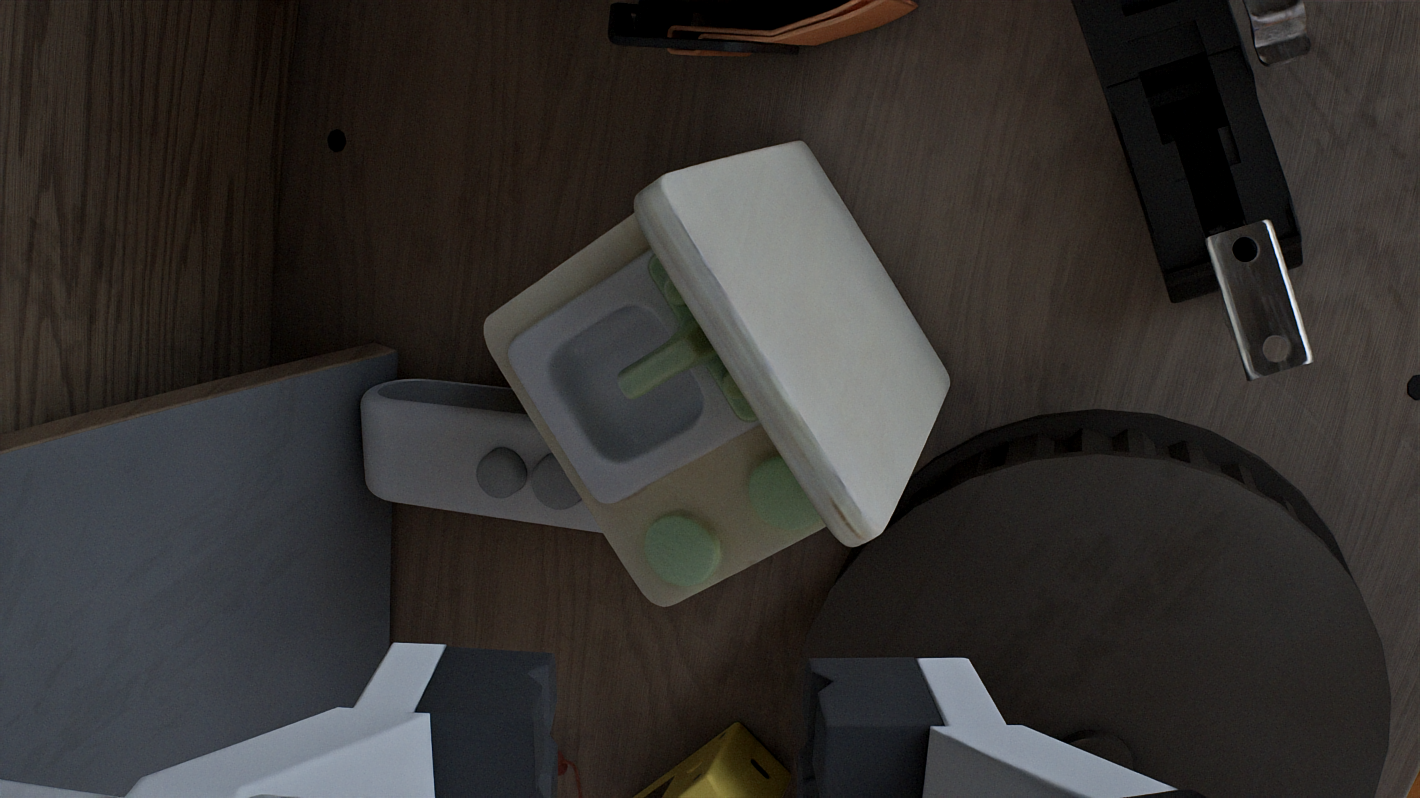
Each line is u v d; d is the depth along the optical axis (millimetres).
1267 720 306
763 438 277
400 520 427
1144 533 302
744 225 260
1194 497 300
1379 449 325
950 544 320
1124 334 338
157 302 352
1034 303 343
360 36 378
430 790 92
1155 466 302
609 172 368
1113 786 80
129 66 310
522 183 377
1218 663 305
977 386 355
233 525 359
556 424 287
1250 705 306
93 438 305
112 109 309
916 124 338
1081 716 319
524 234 382
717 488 284
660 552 290
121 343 340
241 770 77
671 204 231
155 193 338
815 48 340
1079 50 319
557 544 411
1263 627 300
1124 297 335
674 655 410
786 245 278
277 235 408
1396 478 325
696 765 396
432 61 373
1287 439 332
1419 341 313
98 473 309
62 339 314
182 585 346
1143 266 331
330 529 397
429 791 92
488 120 374
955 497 320
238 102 364
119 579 324
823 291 285
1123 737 317
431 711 92
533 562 416
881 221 349
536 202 377
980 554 317
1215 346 331
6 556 288
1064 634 315
